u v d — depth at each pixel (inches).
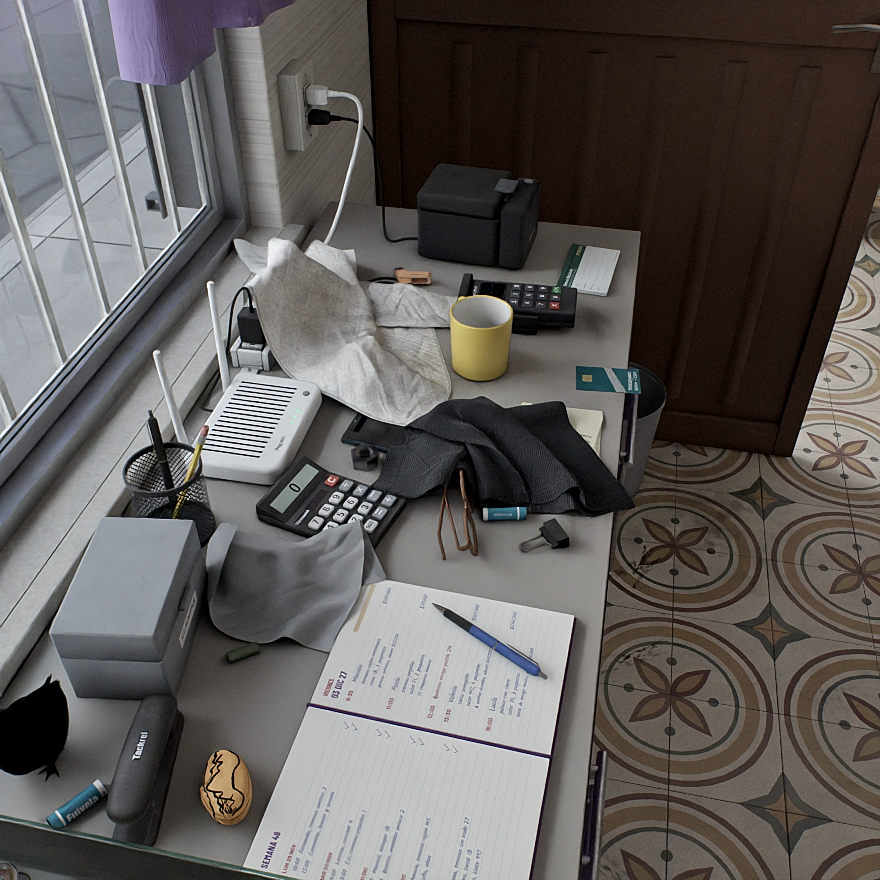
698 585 78.96
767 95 70.56
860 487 88.20
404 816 30.83
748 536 83.34
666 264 81.10
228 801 30.51
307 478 42.87
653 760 66.57
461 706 34.04
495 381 49.64
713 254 79.61
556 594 38.46
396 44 73.62
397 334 52.95
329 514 41.35
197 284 54.24
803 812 63.57
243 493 43.05
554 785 32.00
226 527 38.33
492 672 35.17
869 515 85.36
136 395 47.21
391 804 31.15
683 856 61.25
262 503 41.23
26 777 32.22
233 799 30.56
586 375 50.00
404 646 36.08
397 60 74.58
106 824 30.94
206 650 36.31
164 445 39.91
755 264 79.16
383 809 31.02
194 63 43.10
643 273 82.10
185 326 52.01
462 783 31.73
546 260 59.45
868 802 64.13
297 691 34.88
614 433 46.35
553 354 51.54
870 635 74.98
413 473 43.26
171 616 33.81
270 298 49.03
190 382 48.04
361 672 35.16
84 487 42.03
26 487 40.62
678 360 86.62
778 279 79.84
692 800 64.24
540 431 45.89
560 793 31.78
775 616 76.44
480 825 30.60
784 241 77.58
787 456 90.76
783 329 82.76
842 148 71.88
